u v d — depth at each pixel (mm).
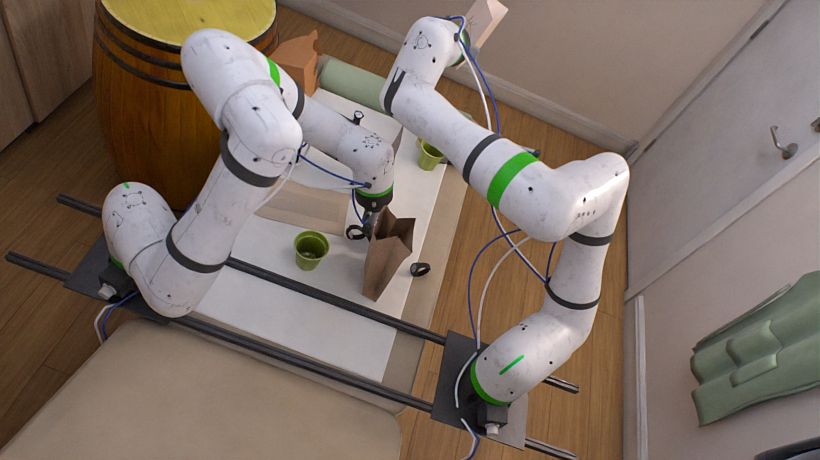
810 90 2013
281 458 1078
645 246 2726
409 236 1303
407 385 1353
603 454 2169
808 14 2199
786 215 1880
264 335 1312
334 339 1362
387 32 3174
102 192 2154
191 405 1099
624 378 2406
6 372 1693
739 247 2049
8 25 1775
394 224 1331
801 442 1417
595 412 2270
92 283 1229
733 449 1696
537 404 2208
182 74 1536
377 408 1293
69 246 1988
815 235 1723
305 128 1189
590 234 1128
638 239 2822
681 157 2734
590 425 2227
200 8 1588
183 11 1558
